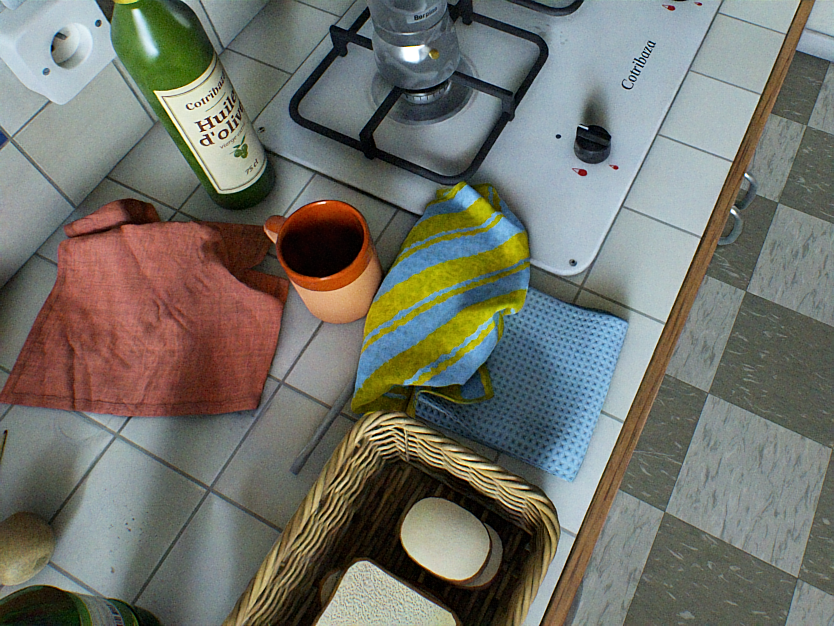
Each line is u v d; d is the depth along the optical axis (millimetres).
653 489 1466
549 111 835
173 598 595
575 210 767
